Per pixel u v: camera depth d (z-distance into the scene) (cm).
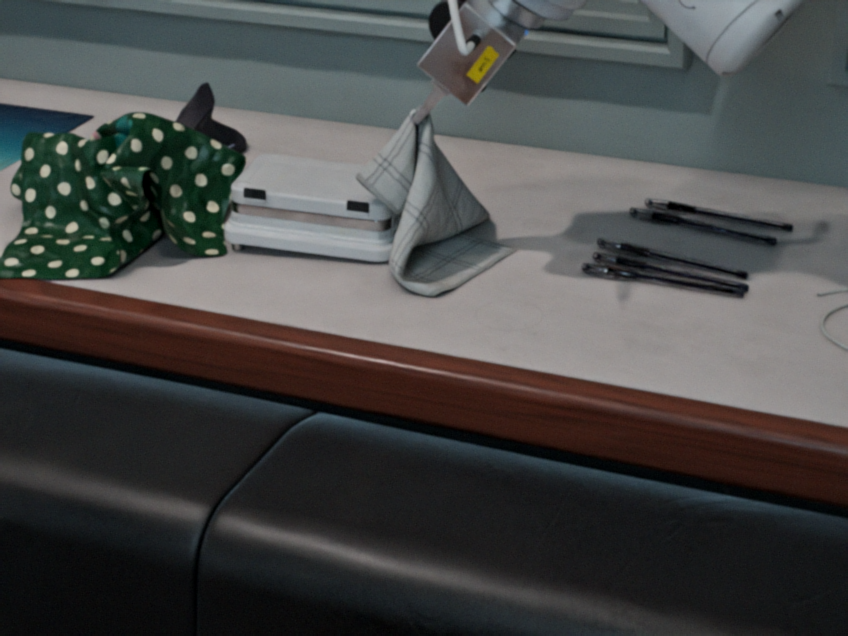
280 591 120.7
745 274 145.7
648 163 171.9
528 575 115.8
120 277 149.7
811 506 123.9
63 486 128.6
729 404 126.5
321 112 186.1
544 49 168.7
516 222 158.9
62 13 194.7
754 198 162.8
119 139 156.4
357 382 135.3
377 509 123.4
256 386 139.8
